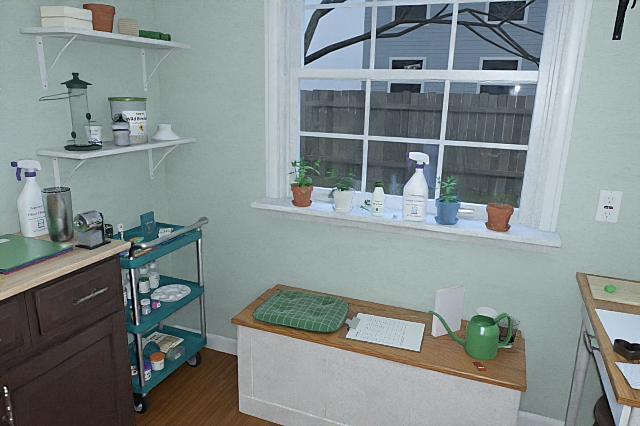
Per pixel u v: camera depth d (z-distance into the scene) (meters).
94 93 1.925
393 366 1.713
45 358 1.358
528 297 1.854
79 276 1.444
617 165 1.632
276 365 1.925
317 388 1.867
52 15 1.585
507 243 1.821
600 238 1.707
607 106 1.601
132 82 2.109
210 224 2.356
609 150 1.630
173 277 2.536
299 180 1.988
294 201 2.036
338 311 1.920
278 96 2.040
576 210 1.715
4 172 1.618
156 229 2.240
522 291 1.857
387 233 2.012
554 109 1.655
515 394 1.565
